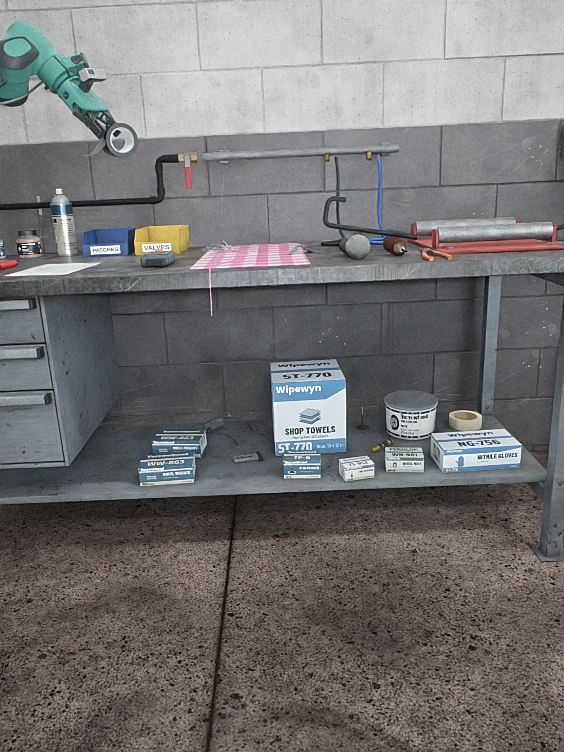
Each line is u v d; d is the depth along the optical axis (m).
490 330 2.167
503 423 2.394
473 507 2.040
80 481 1.876
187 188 2.037
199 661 1.428
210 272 1.466
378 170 2.031
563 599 1.581
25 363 1.567
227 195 2.134
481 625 1.503
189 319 2.263
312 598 1.628
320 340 2.290
